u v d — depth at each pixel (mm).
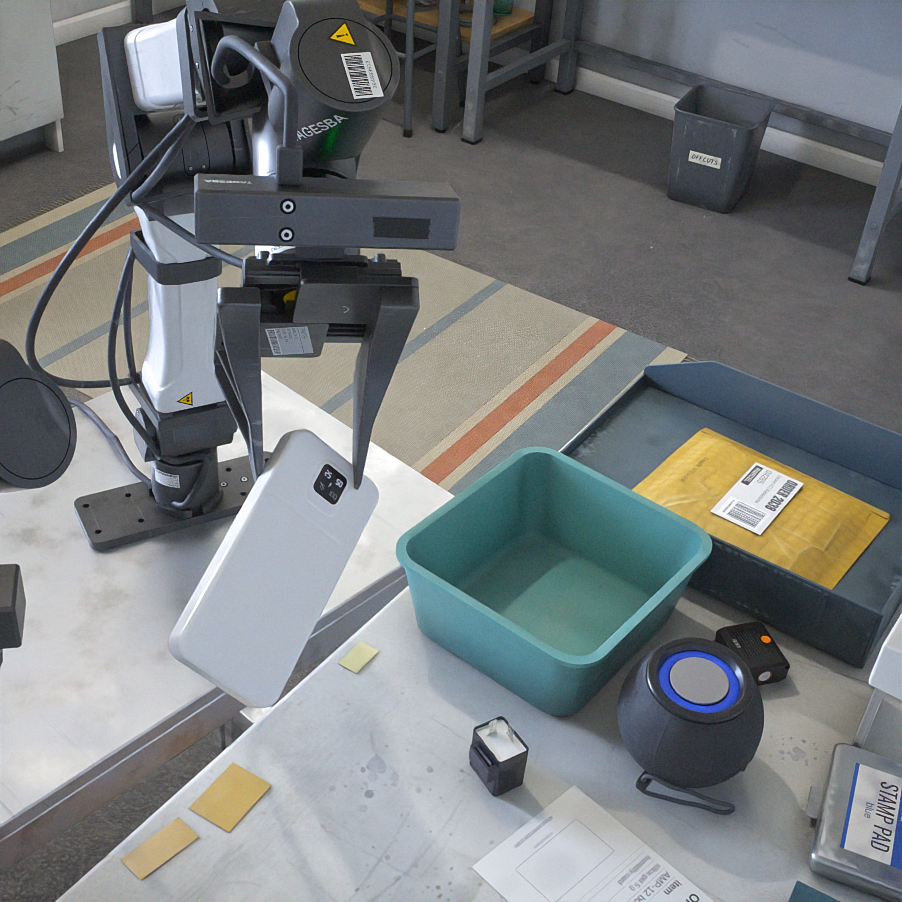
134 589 1122
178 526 1186
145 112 914
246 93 703
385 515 1226
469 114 3529
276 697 666
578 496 1089
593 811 904
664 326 2869
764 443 1259
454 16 3424
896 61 3367
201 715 1049
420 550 1010
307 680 983
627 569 1081
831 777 921
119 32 896
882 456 1208
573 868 865
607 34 3821
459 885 849
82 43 3965
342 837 873
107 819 1737
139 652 1064
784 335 2876
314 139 650
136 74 891
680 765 876
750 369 2753
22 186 3182
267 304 673
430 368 2660
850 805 902
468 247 3097
